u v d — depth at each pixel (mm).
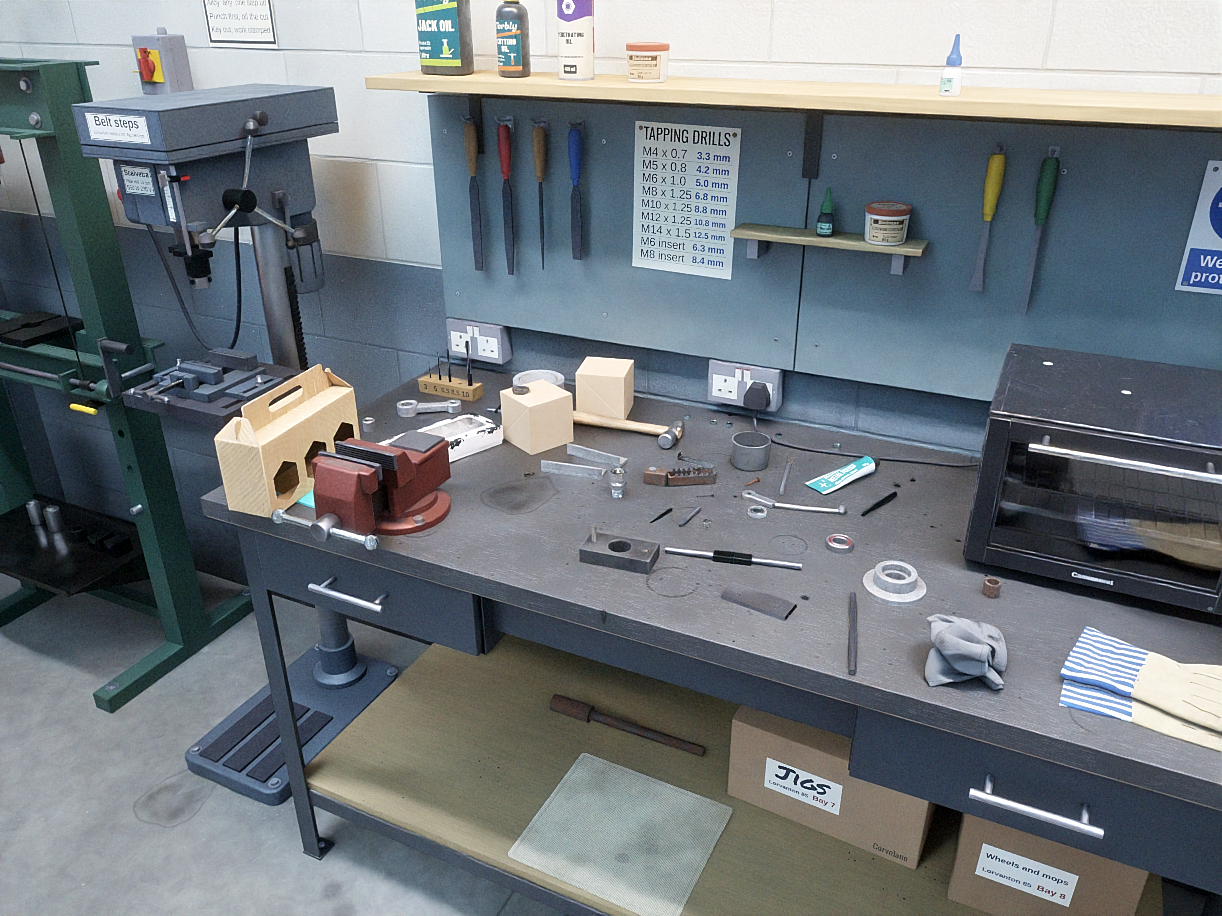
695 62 1737
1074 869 1564
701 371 1988
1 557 2531
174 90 2230
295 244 1965
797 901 1704
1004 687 1200
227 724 2374
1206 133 1417
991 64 1533
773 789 1859
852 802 1772
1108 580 1346
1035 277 1600
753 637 1295
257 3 2099
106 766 2309
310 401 1688
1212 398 1371
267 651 1826
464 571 1446
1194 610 1345
